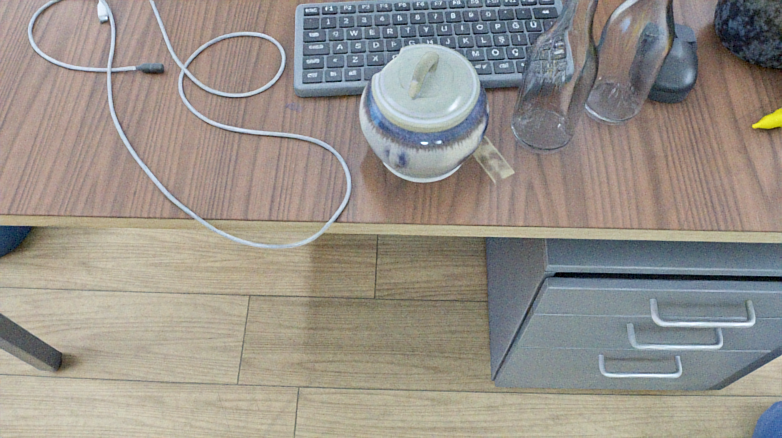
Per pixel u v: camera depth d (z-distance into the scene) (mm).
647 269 751
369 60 677
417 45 585
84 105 675
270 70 695
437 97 545
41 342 1212
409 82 552
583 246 763
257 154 643
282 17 732
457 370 1283
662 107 667
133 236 1431
